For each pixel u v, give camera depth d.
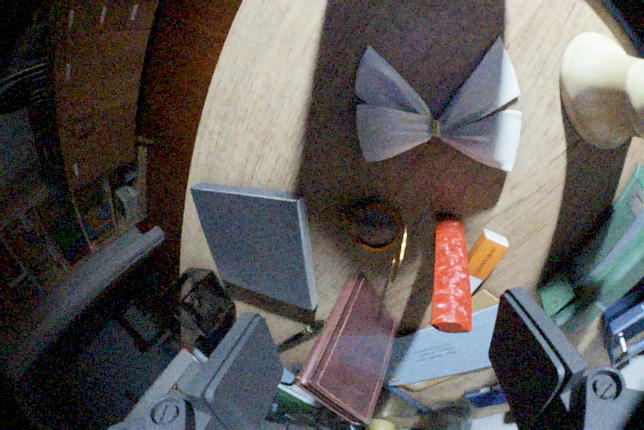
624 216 0.095
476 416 0.326
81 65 0.532
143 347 2.826
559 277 0.143
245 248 0.258
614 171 0.093
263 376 0.070
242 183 0.235
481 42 0.104
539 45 0.086
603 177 0.101
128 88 0.873
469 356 0.231
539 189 0.132
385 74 0.136
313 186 0.206
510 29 0.090
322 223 0.222
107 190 1.297
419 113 0.138
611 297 0.090
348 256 0.230
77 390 1.830
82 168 0.876
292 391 0.497
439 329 0.098
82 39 0.449
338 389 0.154
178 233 1.833
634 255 0.072
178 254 2.036
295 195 0.209
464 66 0.117
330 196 0.204
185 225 0.320
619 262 0.085
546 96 0.101
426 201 0.174
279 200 0.205
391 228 0.188
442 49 0.117
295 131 0.185
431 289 0.213
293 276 0.250
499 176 0.142
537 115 0.110
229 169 0.232
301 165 0.199
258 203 0.216
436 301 0.107
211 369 0.052
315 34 0.139
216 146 0.223
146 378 2.753
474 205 0.160
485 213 0.159
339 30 0.133
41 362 1.600
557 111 0.102
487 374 0.249
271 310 0.340
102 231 1.457
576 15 0.058
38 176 0.759
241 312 0.387
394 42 0.126
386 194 0.184
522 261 0.162
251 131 0.200
